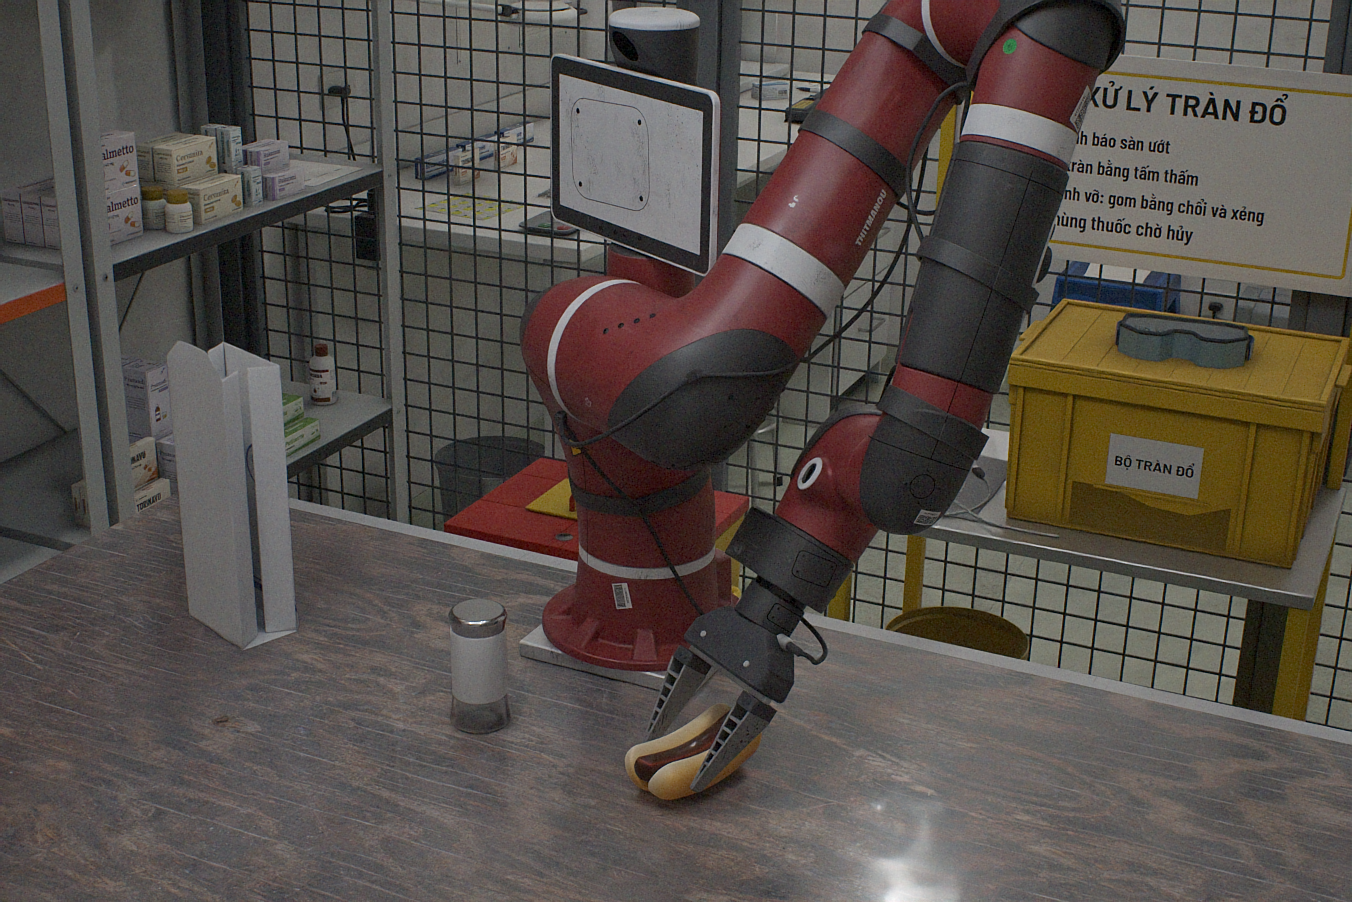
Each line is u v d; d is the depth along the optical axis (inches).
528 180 148.77
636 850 59.55
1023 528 96.34
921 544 113.52
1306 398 89.45
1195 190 100.26
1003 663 72.39
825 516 60.87
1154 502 93.89
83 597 76.11
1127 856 59.64
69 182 93.40
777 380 60.47
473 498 150.62
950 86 62.04
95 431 98.45
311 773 63.58
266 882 57.45
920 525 57.21
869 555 163.45
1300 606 89.48
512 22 117.24
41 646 71.96
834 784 63.54
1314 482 97.65
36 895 56.50
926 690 69.98
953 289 55.58
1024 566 161.81
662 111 63.58
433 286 161.07
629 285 64.08
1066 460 94.94
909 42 60.63
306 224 129.13
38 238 100.32
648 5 180.91
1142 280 183.44
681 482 69.09
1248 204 99.31
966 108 58.26
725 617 62.41
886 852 59.68
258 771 63.62
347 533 82.74
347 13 142.26
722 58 111.52
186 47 124.78
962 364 55.65
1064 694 69.84
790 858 59.27
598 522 69.70
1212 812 62.19
